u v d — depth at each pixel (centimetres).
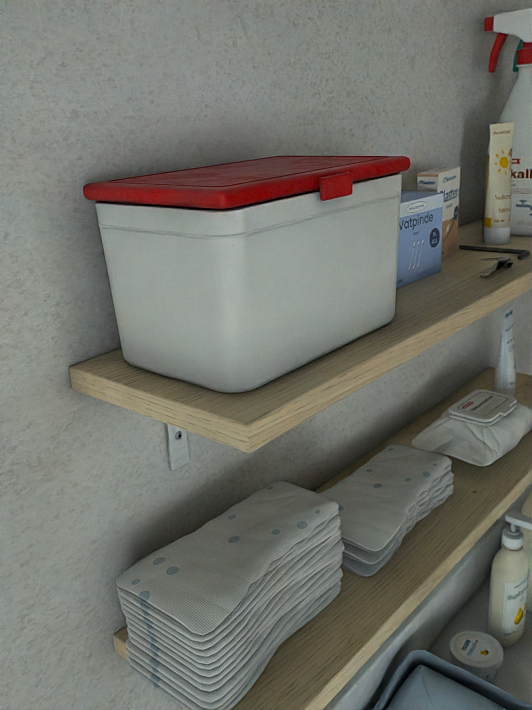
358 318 55.8
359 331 56.3
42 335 52.6
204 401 46.8
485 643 107.8
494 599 110.9
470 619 119.2
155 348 50.6
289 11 66.7
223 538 59.8
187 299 46.5
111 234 49.6
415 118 87.3
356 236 53.1
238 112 63.9
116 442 60.0
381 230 55.6
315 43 70.3
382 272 57.1
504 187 86.2
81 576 59.7
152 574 56.1
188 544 59.3
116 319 53.0
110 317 57.1
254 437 43.6
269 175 47.9
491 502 80.3
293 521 61.7
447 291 69.1
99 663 63.1
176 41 57.2
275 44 66.0
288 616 60.5
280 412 45.2
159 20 55.5
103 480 59.6
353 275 53.9
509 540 107.8
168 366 50.2
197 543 59.4
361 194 52.4
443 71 90.4
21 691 57.1
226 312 45.0
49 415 54.4
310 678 57.4
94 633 62.0
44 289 52.1
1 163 47.8
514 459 89.3
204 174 51.4
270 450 76.8
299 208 47.1
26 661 56.9
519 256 79.8
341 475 88.0
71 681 61.0
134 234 47.9
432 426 90.9
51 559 57.0
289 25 67.0
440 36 88.3
